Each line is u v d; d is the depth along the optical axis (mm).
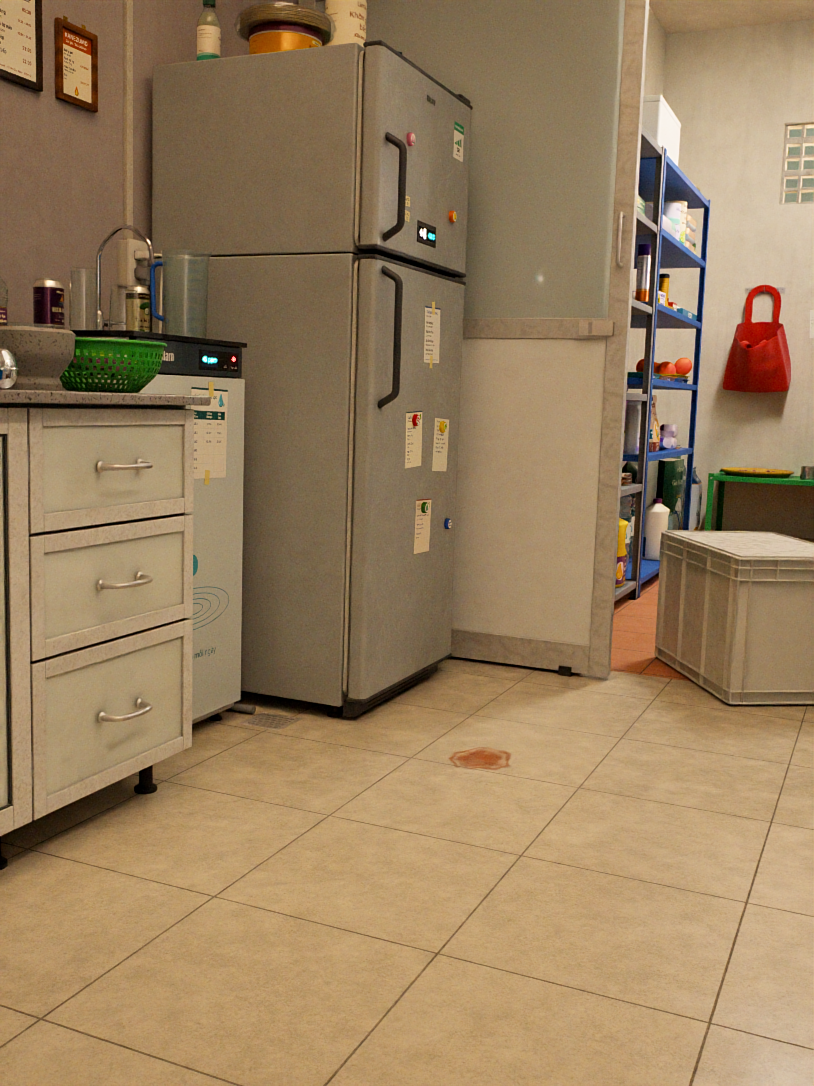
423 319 2880
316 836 2047
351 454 2689
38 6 2453
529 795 2298
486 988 1536
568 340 3221
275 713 2830
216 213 2762
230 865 1909
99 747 1991
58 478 1836
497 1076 1336
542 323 3243
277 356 2732
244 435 2796
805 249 6161
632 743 2676
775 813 2241
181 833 2041
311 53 2608
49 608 1841
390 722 2785
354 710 2773
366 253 2691
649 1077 1344
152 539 2085
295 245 2679
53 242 2576
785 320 6243
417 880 1874
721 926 1743
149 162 2873
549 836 2083
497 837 2070
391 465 2771
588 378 3208
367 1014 1461
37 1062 1334
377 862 1941
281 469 2761
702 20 6104
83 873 1858
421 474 2953
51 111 2535
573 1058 1378
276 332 2726
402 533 2869
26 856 1918
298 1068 1339
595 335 3165
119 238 2789
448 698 3027
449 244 3000
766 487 6381
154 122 2809
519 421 3309
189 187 2786
